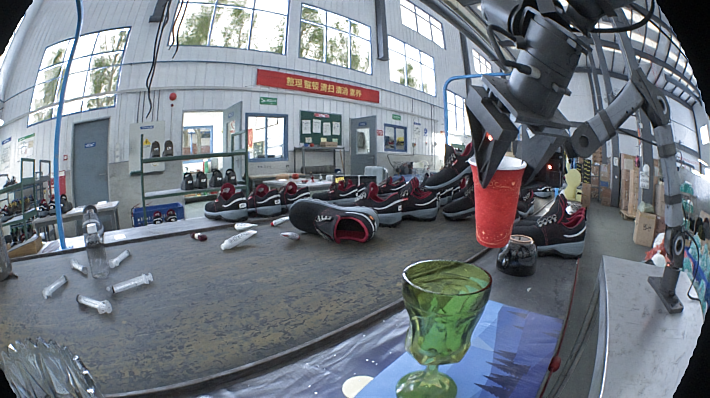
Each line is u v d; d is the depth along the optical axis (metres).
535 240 0.660
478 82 11.878
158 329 0.351
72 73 2.352
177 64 3.953
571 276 0.502
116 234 0.892
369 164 6.547
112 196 3.558
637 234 2.472
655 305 0.194
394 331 0.397
